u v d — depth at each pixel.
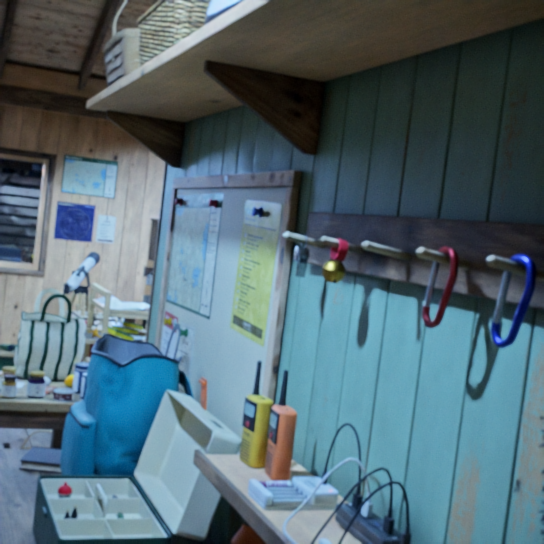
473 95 1.098
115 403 1.920
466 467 1.039
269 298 1.666
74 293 6.502
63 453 2.030
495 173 1.038
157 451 1.886
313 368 1.475
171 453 1.878
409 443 1.167
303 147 1.528
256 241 1.764
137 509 1.758
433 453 1.109
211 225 2.067
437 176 1.160
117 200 6.946
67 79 6.723
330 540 1.129
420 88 1.223
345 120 1.450
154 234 6.924
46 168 6.810
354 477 1.300
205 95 1.864
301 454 1.489
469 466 1.033
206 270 2.071
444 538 1.069
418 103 1.225
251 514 1.198
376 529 1.115
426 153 1.192
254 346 1.721
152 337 2.561
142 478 1.855
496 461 0.986
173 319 2.313
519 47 1.016
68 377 3.864
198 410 1.729
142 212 7.028
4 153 6.674
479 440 1.019
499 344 0.902
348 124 1.433
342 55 1.295
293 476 1.406
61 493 1.772
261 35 1.224
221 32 1.234
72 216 6.829
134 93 1.960
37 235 6.833
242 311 1.804
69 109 6.720
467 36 1.094
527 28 1.005
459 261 1.031
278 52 1.327
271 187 1.714
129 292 7.049
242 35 1.238
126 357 2.186
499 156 1.034
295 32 1.182
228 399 1.839
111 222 6.941
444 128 1.154
